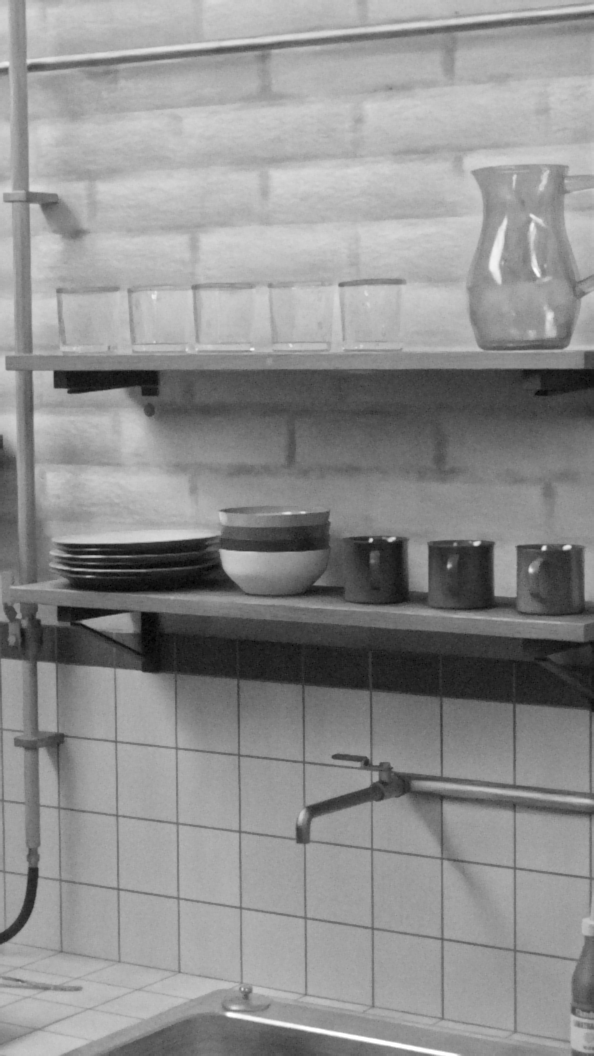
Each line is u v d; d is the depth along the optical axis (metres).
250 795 3.224
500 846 3.008
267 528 2.959
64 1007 3.150
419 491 3.052
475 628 2.751
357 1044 2.992
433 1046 2.950
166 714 3.296
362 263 3.074
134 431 3.306
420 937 3.086
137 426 3.303
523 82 2.929
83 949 3.413
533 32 2.910
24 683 3.361
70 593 3.092
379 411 3.082
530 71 2.921
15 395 3.424
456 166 2.991
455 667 3.025
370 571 2.859
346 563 2.910
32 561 3.344
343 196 3.083
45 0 3.346
